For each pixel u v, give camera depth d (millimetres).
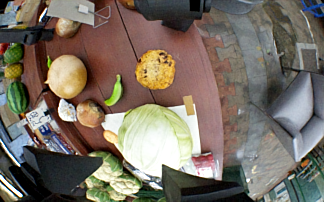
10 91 195
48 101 285
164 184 64
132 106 266
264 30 591
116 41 202
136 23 177
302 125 445
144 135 145
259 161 1311
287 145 464
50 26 194
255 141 1152
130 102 262
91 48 219
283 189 1235
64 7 70
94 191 392
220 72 923
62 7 66
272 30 549
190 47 184
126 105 269
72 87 190
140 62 206
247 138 1156
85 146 413
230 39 758
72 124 387
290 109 473
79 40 212
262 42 666
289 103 484
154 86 222
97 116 264
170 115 175
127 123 173
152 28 179
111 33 195
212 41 811
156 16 85
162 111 181
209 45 834
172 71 203
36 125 214
